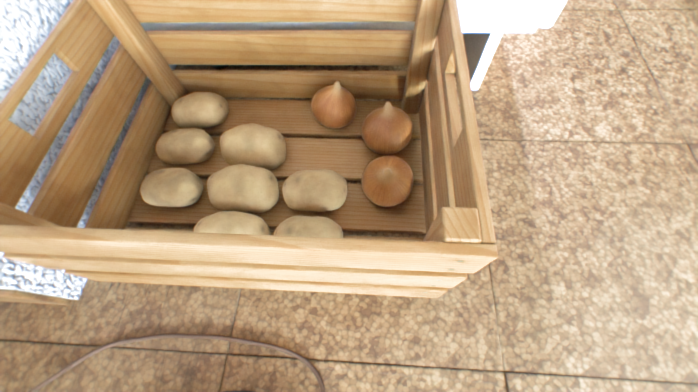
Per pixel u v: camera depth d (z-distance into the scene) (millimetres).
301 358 332
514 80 501
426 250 192
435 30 340
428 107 401
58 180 308
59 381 337
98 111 350
